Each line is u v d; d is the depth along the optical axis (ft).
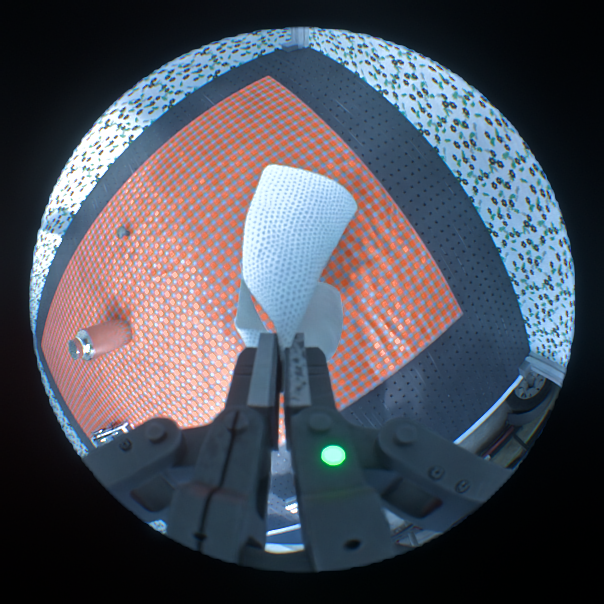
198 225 1.706
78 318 1.790
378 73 1.325
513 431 3.472
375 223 1.702
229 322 1.780
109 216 1.688
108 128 1.140
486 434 4.811
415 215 1.694
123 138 1.459
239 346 1.799
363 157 1.649
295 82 1.565
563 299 1.004
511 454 2.886
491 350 1.806
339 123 1.617
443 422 1.894
